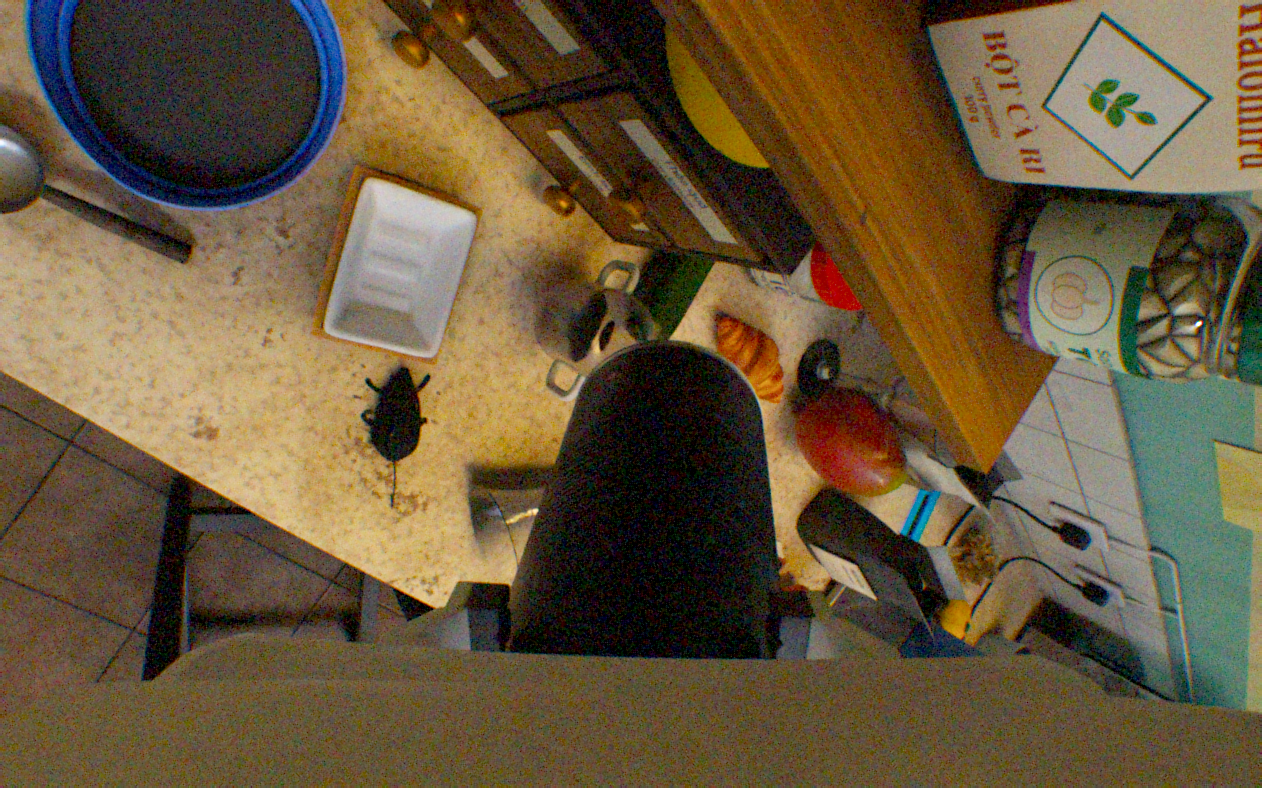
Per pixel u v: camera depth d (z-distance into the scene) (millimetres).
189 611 1328
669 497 227
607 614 183
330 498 546
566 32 327
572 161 486
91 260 409
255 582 1383
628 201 419
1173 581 874
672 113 342
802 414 734
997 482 770
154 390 453
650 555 203
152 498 1227
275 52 421
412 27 448
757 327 714
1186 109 165
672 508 223
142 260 425
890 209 227
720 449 262
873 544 751
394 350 487
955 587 757
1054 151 207
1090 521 890
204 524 1163
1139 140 181
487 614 177
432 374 557
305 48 430
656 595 188
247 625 1402
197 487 1266
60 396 423
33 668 1201
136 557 1243
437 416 571
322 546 555
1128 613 1097
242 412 490
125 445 1175
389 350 497
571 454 275
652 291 592
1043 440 809
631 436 262
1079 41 171
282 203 459
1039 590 1349
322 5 405
